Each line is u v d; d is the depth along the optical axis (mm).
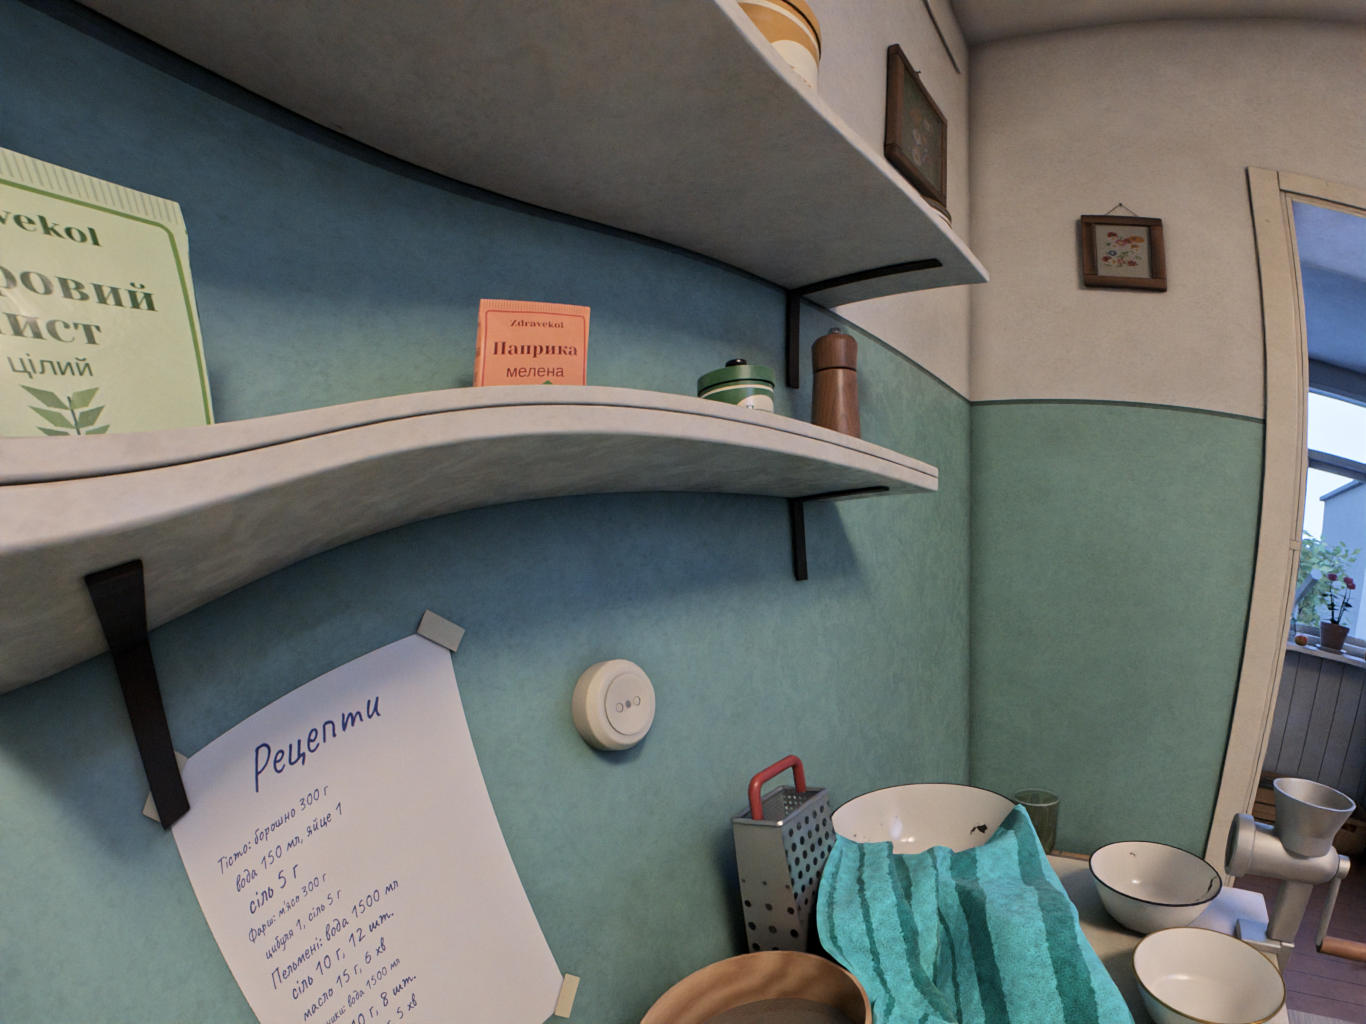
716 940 599
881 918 528
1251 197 295
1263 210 313
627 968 479
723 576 460
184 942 115
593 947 436
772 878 521
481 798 305
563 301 153
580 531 300
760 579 511
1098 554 974
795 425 296
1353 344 1094
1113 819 1320
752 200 143
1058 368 742
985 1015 511
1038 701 1204
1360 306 777
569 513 284
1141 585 988
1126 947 661
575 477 234
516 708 311
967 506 964
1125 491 878
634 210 111
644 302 211
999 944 500
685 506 382
